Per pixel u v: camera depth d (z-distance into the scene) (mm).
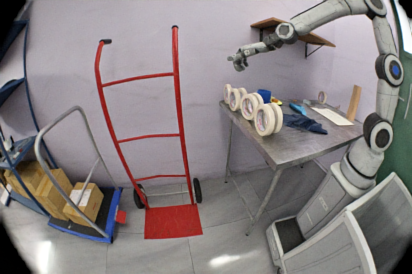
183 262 587
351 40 605
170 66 714
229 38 700
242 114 662
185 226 815
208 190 1113
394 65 113
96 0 355
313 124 559
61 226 430
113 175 975
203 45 694
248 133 517
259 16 647
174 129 911
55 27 299
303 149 407
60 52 424
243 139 1083
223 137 1030
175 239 726
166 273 505
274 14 647
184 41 660
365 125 313
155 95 774
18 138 439
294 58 834
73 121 678
